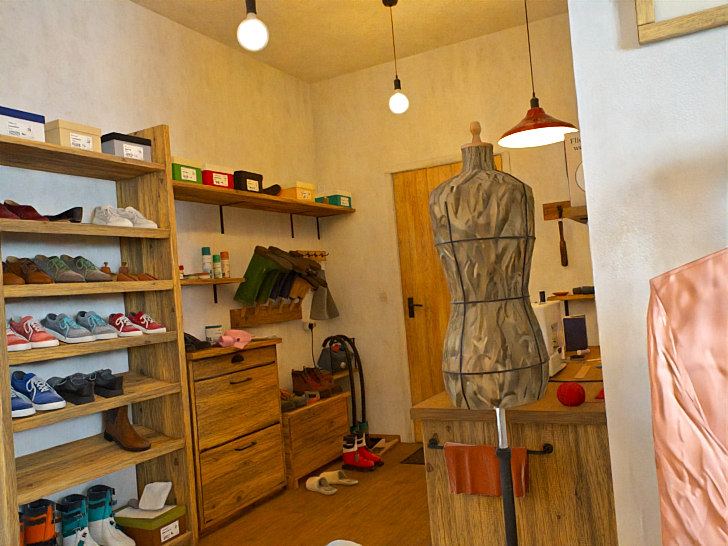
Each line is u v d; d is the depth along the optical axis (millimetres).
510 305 1510
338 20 3847
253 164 4230
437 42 4327
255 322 4030
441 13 3868
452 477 1971
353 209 4742
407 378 4576
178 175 3140
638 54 966
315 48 4256
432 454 2077
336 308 4757
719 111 914
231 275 3931
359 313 4775
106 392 2691
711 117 919
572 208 1840
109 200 3154
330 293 4768
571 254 4012
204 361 3134
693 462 714
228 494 3203
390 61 4616
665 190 950
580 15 1006
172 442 2908
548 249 4082
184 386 3000
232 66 4122
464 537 2027
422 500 3329
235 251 3985
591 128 1000
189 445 2995
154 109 3478
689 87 932
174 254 3017
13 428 2258
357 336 4787
